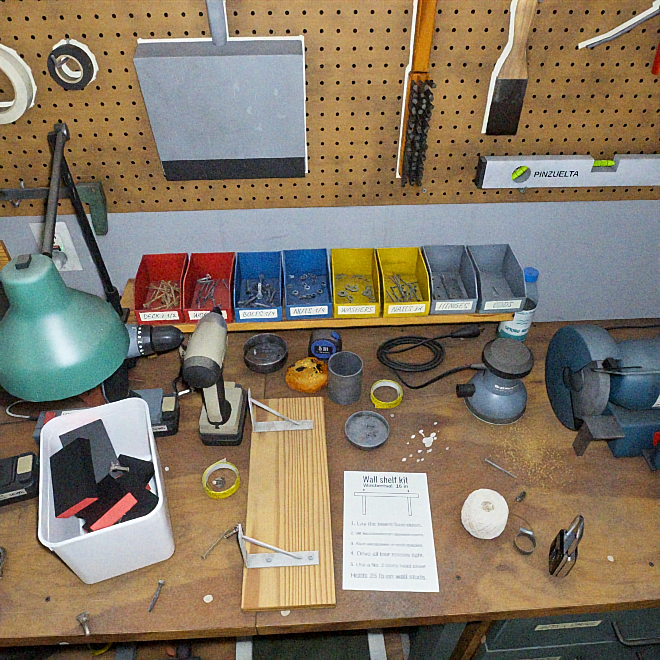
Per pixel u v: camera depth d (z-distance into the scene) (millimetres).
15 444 1017
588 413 931
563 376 988
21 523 899
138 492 845
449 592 820
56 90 843
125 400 899
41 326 558
